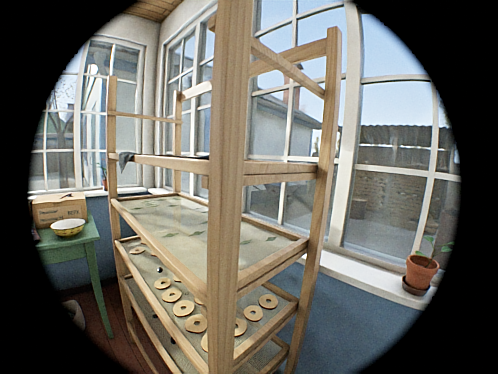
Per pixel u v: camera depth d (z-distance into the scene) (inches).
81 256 35.22
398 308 19.23
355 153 24.32
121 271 37.66
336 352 24.90
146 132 64.14
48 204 35.60
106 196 58.17
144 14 52.55
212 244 10.29
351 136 23.55
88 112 52.11
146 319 27.69
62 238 32.71
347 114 23.59
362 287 19.09
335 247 26.19
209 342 11.75
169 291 23.95
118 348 38.21
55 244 30.14
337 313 24.82
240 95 9.24
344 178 24.67
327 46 17.50
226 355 11.91
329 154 18.71
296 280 29.40
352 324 23.30
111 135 32.90
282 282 31.39
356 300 22.93
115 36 50.29
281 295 24.62
